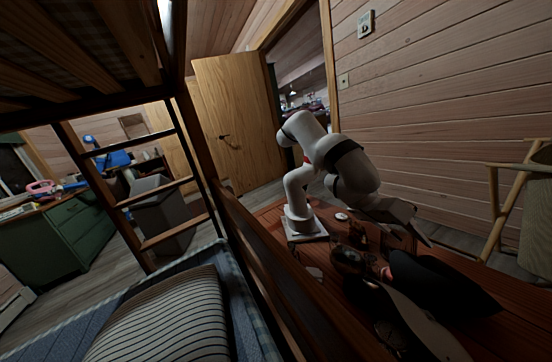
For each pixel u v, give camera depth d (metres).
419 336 0.255
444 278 0.293
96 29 0.299
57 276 1.488
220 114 1.925
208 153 0.709
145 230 1.372
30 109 0.478
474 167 0.780
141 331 0.370
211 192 0.748
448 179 0.876
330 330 0.147
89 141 1.887
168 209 1.354
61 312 1.199
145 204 1.267
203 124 2.739
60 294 1.394
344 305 0.390
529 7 0.550
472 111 0.728
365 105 1.111
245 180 2.227
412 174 1.012
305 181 0.587
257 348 0.357
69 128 0.585
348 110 1.228
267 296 0.545
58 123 0.545
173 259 1.393
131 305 0.448
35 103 0.494
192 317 0.370
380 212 0.334
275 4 1.481
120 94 0.556
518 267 0.690
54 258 1.455
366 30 0.945
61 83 0.430
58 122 0.540
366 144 1.199
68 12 0.253
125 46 0.342
